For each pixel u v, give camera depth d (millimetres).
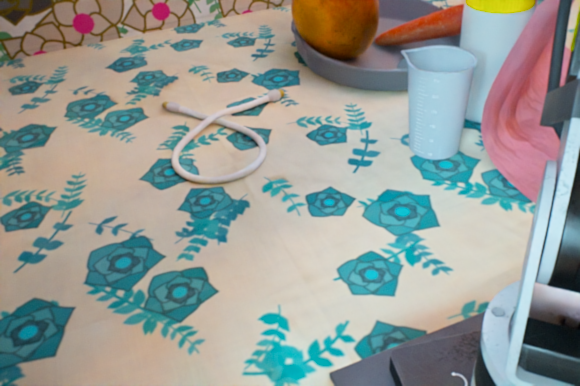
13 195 607
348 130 670
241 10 1041
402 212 537
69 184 617
